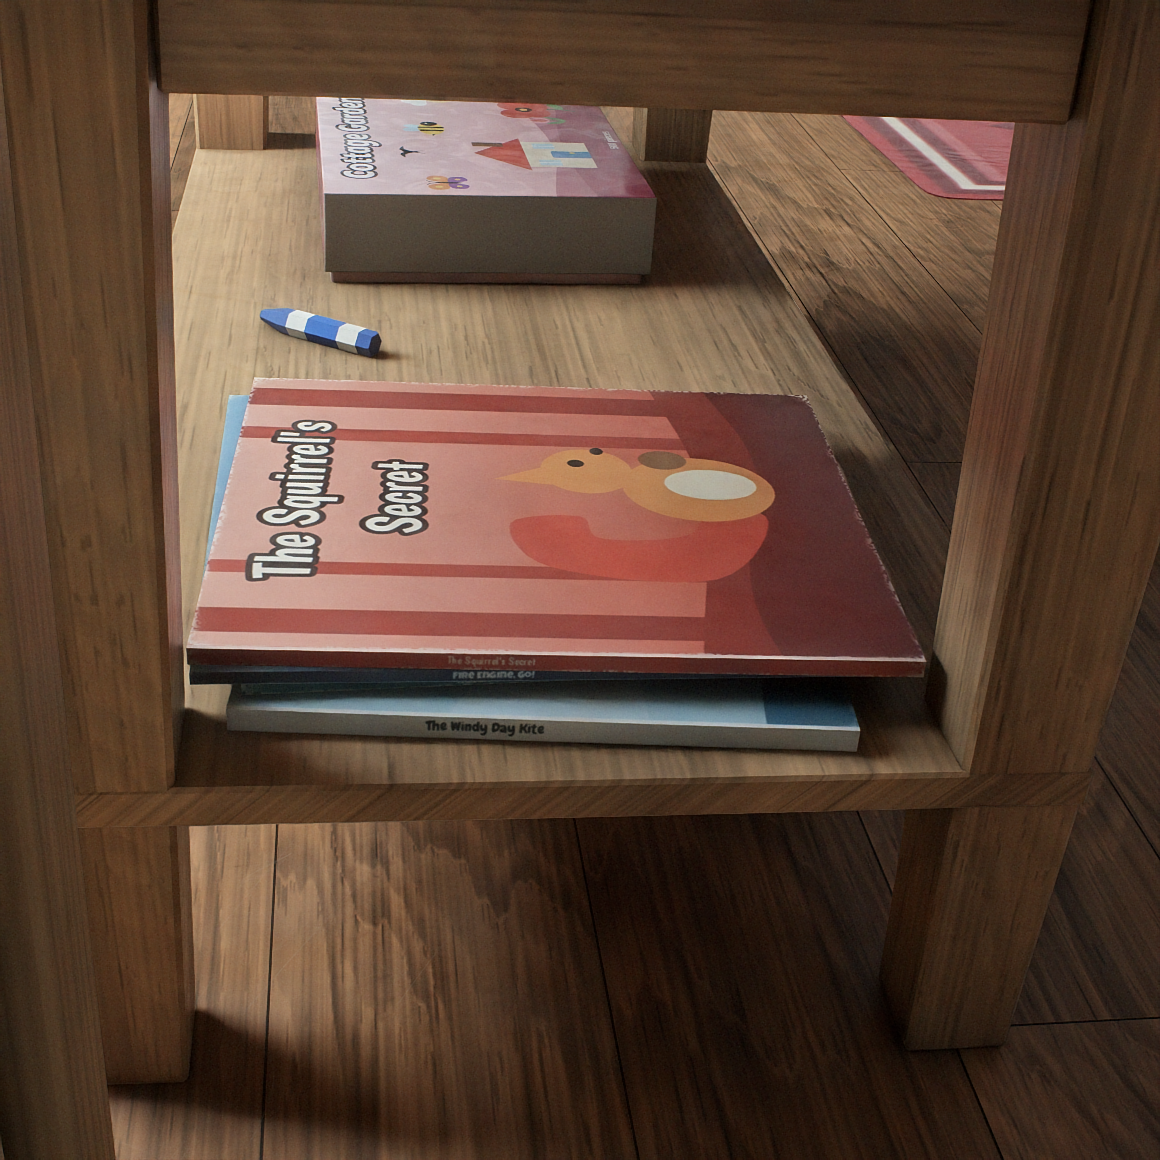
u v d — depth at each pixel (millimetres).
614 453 737
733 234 1096
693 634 610
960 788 593
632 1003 679
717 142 1819
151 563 509
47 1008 224
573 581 638
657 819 785
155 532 504
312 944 697
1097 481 534
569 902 730
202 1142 603
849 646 610
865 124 1921
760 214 1604
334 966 686
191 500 729
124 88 435
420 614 610
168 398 512
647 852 763
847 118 1943
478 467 717
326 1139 608
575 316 949
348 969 685
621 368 888
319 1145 605
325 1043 649
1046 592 554
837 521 695
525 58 454
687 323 951
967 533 580
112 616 517
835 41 462
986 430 560
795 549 671
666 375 883
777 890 746
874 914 736
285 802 561
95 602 513
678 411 781
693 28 456
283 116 1799
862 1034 672
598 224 974
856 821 793
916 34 464
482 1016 667
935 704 618
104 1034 607
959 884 618
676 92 464
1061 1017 687
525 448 736
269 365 861
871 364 1292
